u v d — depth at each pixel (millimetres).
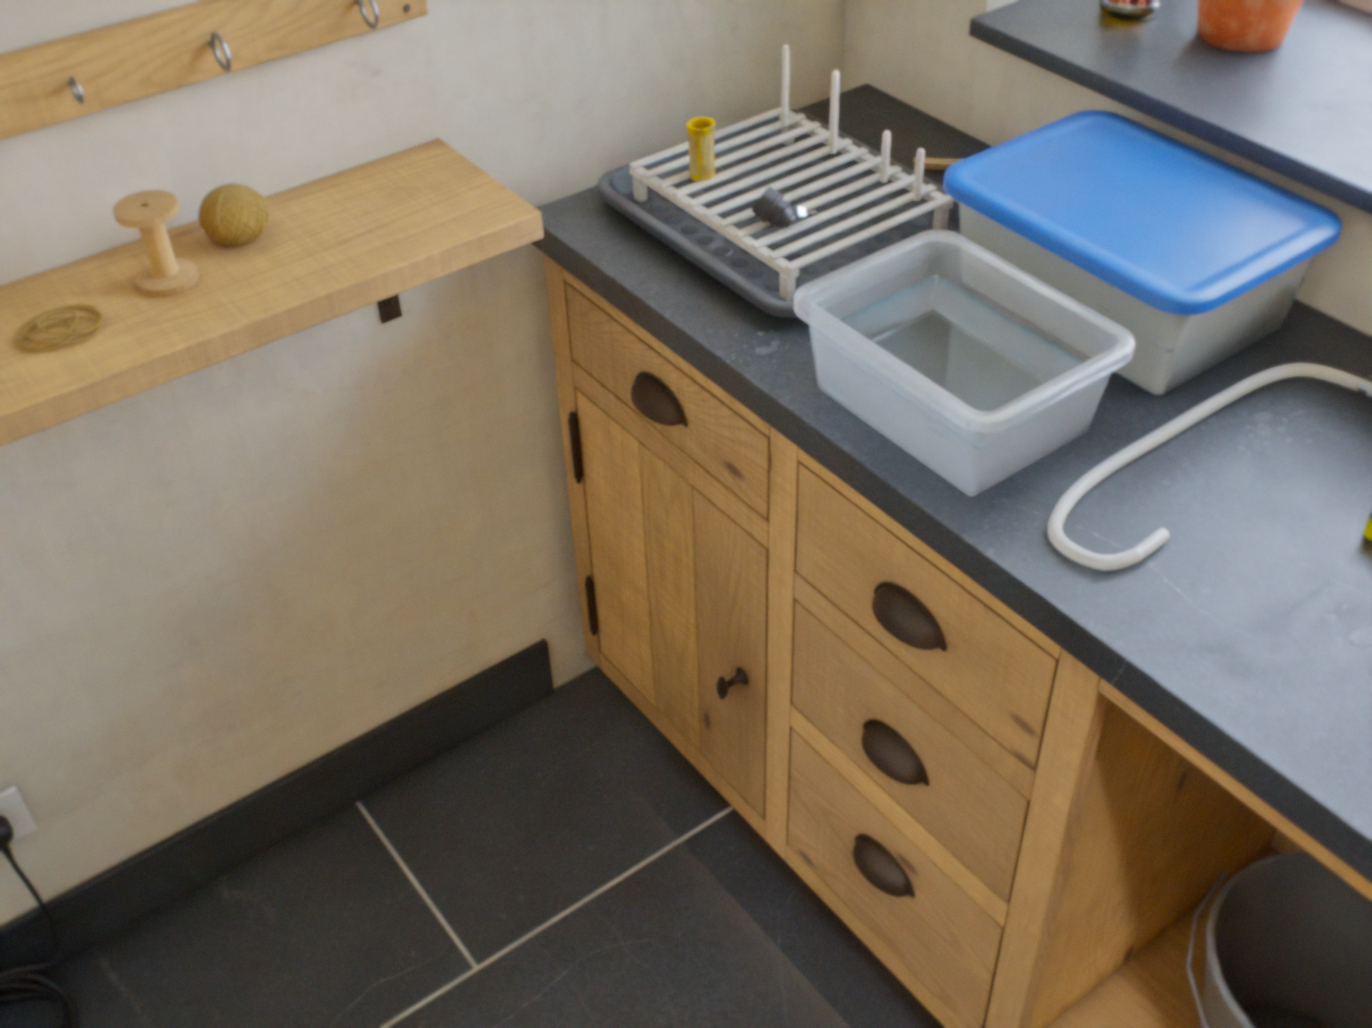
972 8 1783
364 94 1603
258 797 2061
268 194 1596
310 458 1819
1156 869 1686
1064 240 1428
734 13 1857
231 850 2085
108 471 1656
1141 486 1349
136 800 1942
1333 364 1484
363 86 1597
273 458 1785
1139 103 1600
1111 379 1474
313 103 1572
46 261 1486
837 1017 1915
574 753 2257
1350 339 1516
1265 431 1405
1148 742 1452
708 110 1915
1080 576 1262
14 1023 1938
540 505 2115
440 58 1636
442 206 1567
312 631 1974
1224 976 1687
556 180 1824
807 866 1927
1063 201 1488
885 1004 1927
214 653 1890
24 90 1365
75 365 1360
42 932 1948
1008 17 1749
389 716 2156
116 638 1784
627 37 1776
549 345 1962
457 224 1538
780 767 1866
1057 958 1637
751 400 1502
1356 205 1439
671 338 1585
